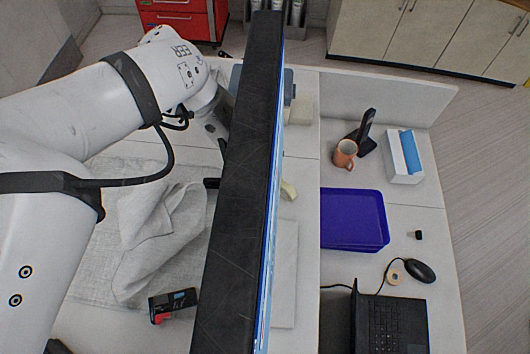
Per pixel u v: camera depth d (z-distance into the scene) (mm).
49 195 163
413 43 2316
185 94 337
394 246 999
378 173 1143
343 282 937
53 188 159
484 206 1966
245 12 2602
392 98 1131
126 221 713
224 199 289
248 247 263
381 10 2109
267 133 326
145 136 892
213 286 248
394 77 1058
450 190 2023
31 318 162
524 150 2233
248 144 320
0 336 141
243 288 246
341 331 864
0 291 141
